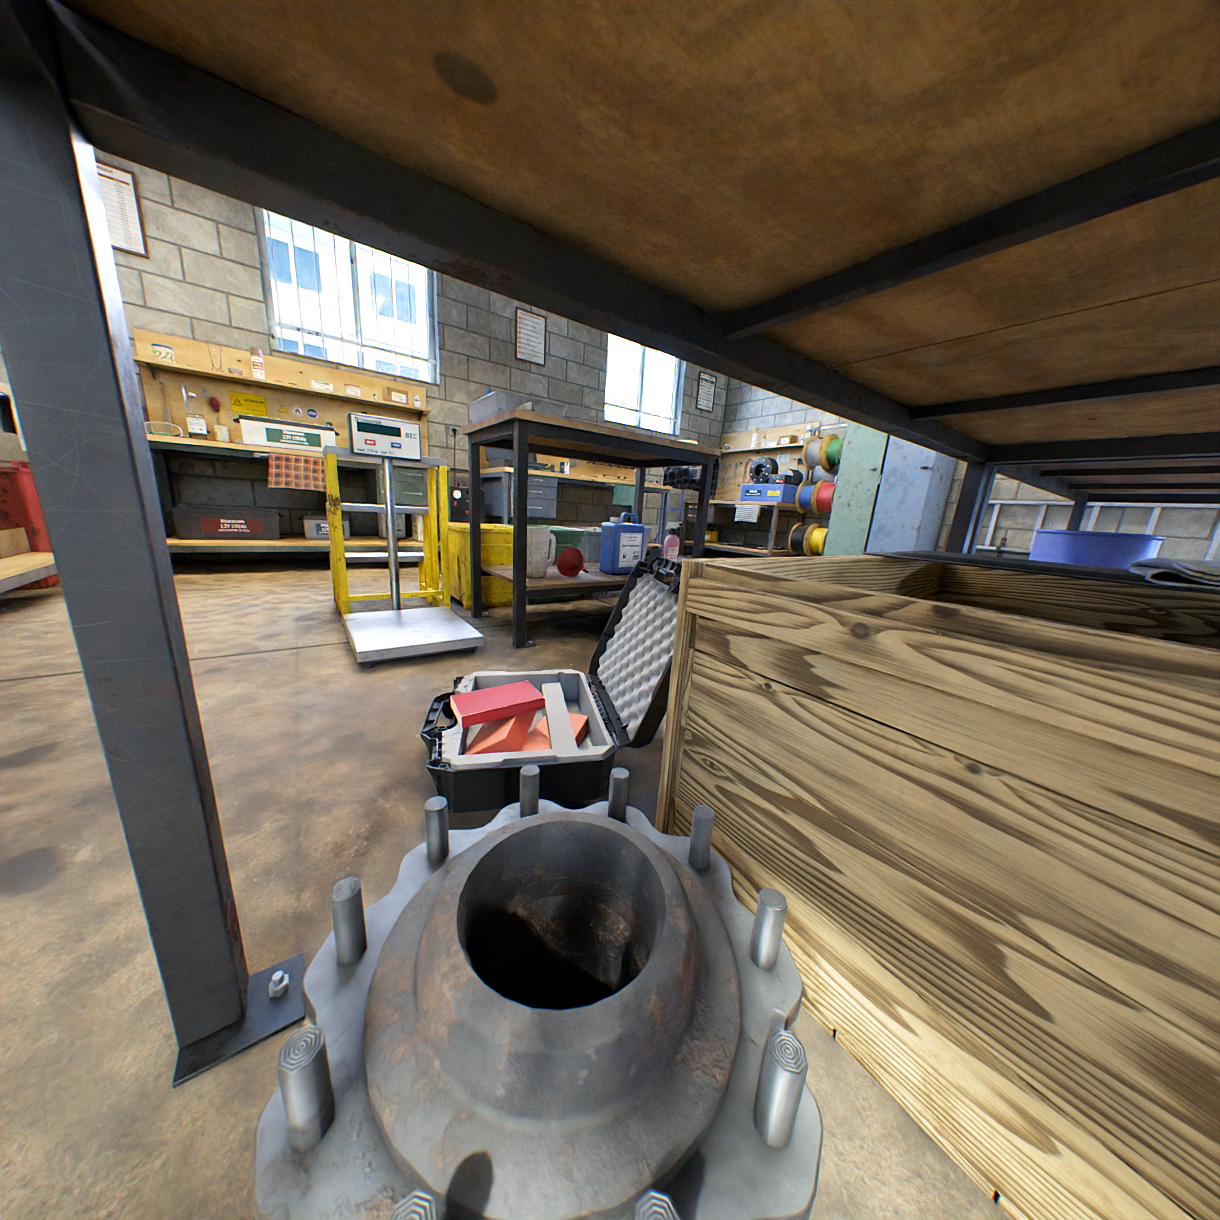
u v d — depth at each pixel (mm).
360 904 328
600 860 408
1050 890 302
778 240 424
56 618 1649
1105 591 843
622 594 1168
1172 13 223
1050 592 905
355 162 340
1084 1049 295
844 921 428
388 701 1153
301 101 306
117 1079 395
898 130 299
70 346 281
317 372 3163
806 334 633
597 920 414
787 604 432
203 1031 421
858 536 4013
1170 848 257
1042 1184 321
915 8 228
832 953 442
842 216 386
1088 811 283
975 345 633
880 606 375
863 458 3916
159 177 2553
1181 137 288
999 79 261
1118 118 280
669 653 846
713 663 538
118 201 2481
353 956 330
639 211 396
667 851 437
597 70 271
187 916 392
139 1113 374
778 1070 236
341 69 281
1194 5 219
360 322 3339
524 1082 237
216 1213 325
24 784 761
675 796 621
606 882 409
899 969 390
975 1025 346
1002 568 693
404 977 303
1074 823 289
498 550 2165
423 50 265
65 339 279
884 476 3791
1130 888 271
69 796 739
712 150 325
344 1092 258
